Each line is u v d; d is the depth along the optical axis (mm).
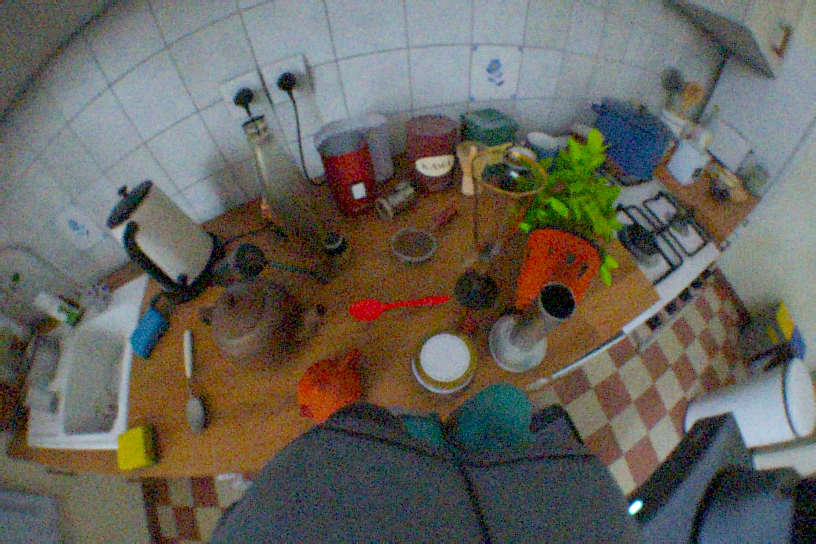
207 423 298
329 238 405
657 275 433
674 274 429
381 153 509
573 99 608
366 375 338
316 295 414
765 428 324
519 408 69
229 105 379
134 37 185
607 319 348
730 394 589
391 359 349
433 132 423
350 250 460
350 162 402
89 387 377
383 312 389
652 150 473
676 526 114
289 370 346
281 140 493
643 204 541
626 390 1004
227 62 317
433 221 484
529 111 619
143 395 315
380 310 384
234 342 275
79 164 272
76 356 366
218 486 870
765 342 698
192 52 270
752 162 529
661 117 602
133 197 281
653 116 478
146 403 307
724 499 91
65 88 152
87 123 232
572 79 547
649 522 131
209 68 309
